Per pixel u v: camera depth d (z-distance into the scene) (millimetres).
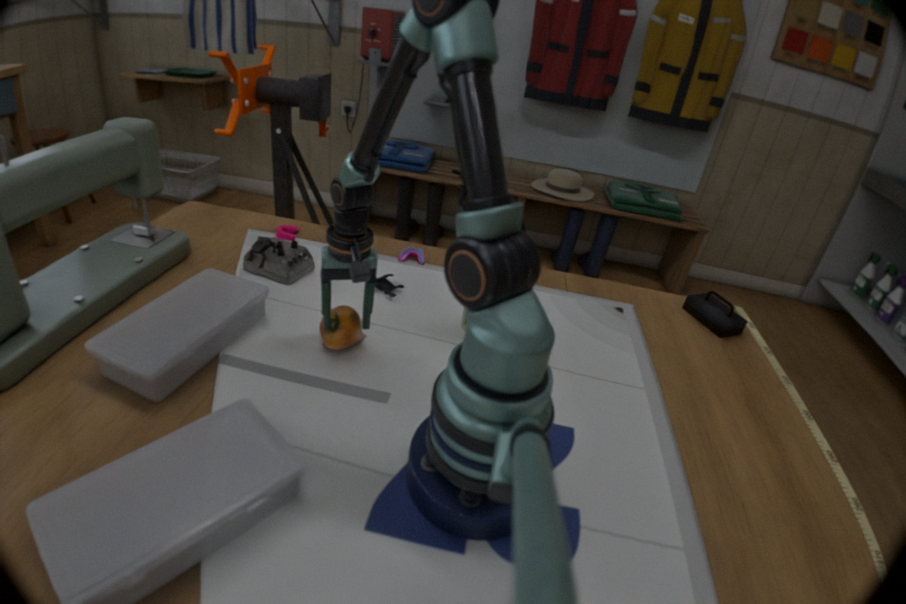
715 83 2051
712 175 2381
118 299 786
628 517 561
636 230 2612
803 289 2579
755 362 895
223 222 1132
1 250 569
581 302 1012
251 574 445
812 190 2305
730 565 511
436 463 511
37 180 619
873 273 2255
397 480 571
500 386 444
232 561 453
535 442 323
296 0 2315
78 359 664
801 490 618
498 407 443
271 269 922
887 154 2093
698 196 2451
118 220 2381
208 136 2797
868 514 1284
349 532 503
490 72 411
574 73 2143
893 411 1768
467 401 456
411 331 842
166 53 2570
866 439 1601
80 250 852
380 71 2260
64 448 528
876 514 1282
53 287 737
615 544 526
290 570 456
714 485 617
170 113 2761
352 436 621
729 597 475
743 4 1952
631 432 691
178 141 2850
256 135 2739
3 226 578
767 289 2625
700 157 2341
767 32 1994
